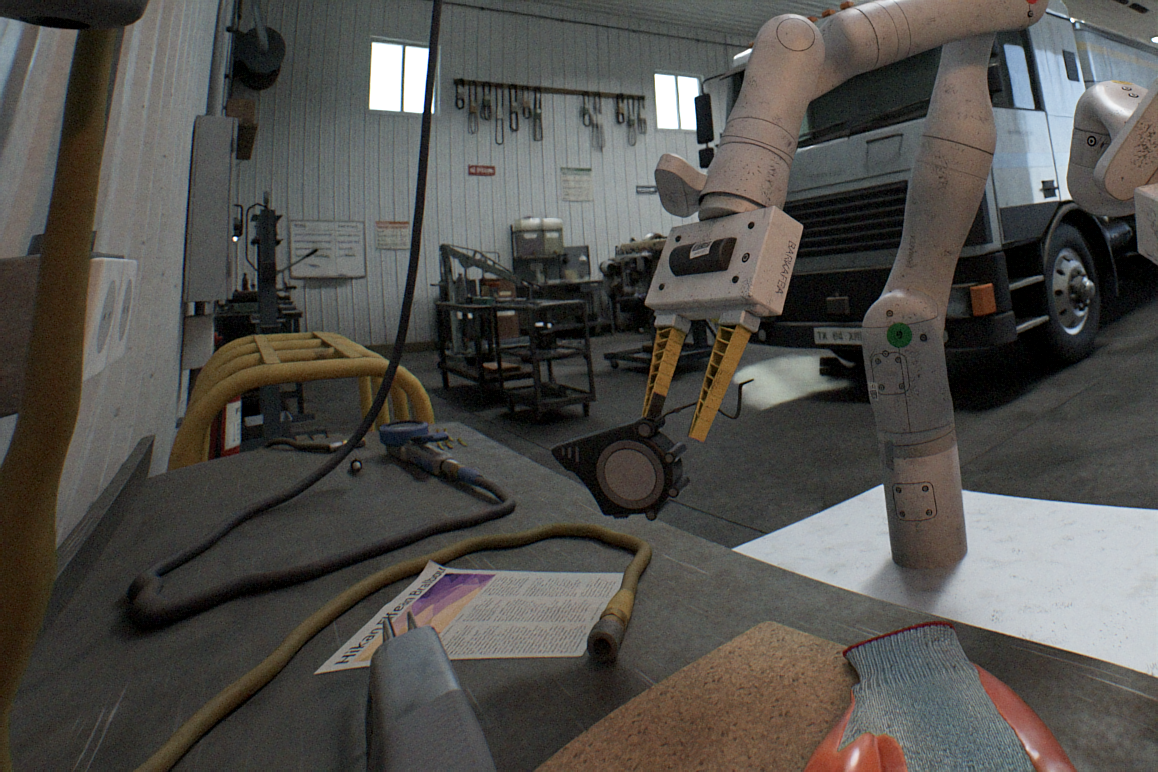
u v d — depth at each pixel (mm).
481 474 858
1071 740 296
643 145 12718
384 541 580
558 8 12135
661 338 568
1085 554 647
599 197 11792
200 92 2128
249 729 371
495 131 10741
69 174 266
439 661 320
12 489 250
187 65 1489
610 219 11824
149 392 1144
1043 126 5075
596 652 398
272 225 4117
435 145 9960
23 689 465
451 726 273
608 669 395
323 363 1184
